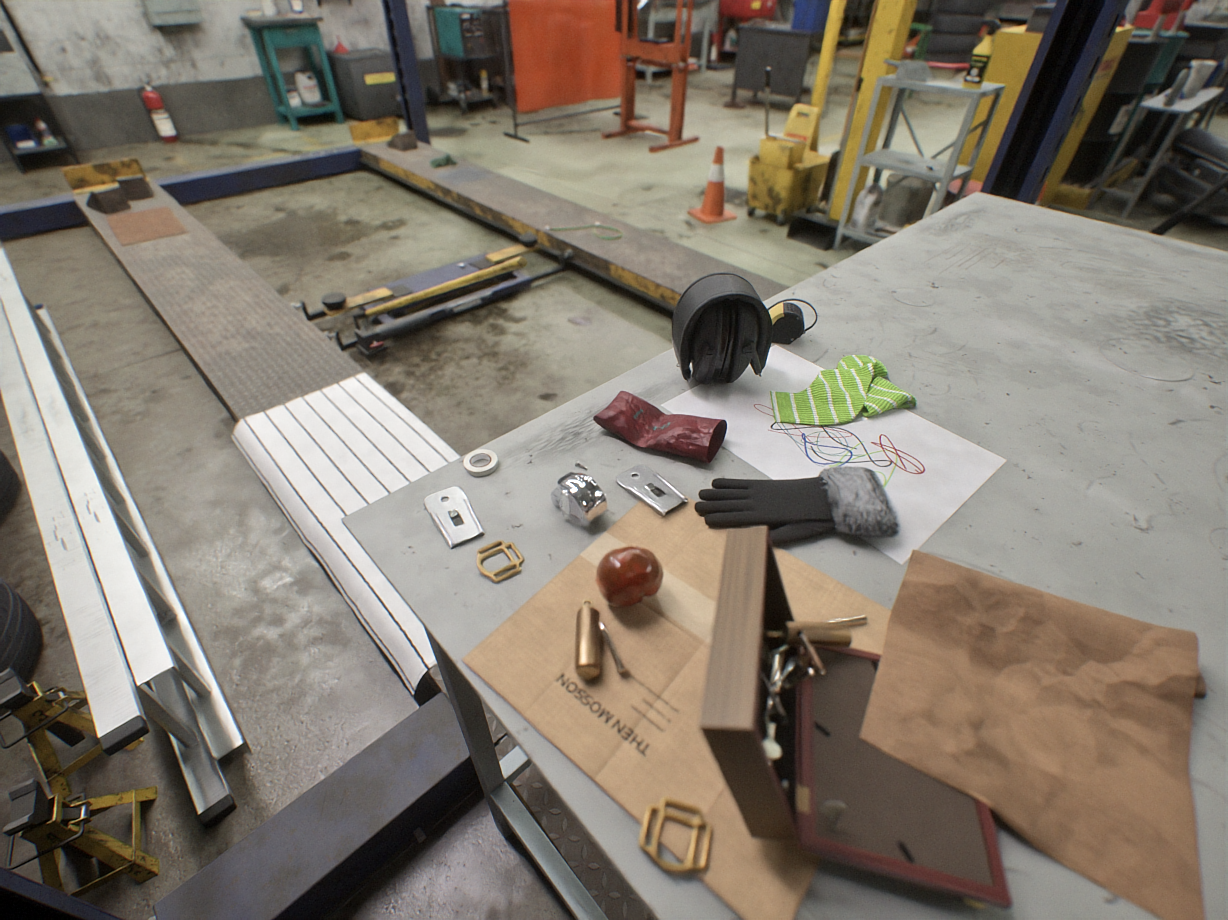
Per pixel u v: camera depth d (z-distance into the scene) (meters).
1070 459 0.860
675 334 0.954
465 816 1.315
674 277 3.043
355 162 4.842
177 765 1.386
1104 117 4.226
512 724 0.557
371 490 1.833
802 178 3.897
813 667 0.586
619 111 6.804
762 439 0.882
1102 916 0.453
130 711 1.070
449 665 0.803
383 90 6.023
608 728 0.551
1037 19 3.375
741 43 6.868
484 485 0.800
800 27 6.367
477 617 0.644
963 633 0.625
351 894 1.168
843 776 0.501
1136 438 0.899
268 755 1.406
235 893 1.066
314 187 4.581
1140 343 1.118
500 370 2.678
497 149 5.492
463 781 1.290
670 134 5.554
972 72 2.940
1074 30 1.899
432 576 0.684
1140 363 1.064
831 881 0.467
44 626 1.657
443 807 1.285
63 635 1.637
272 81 5.844
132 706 1.077
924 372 1.030
